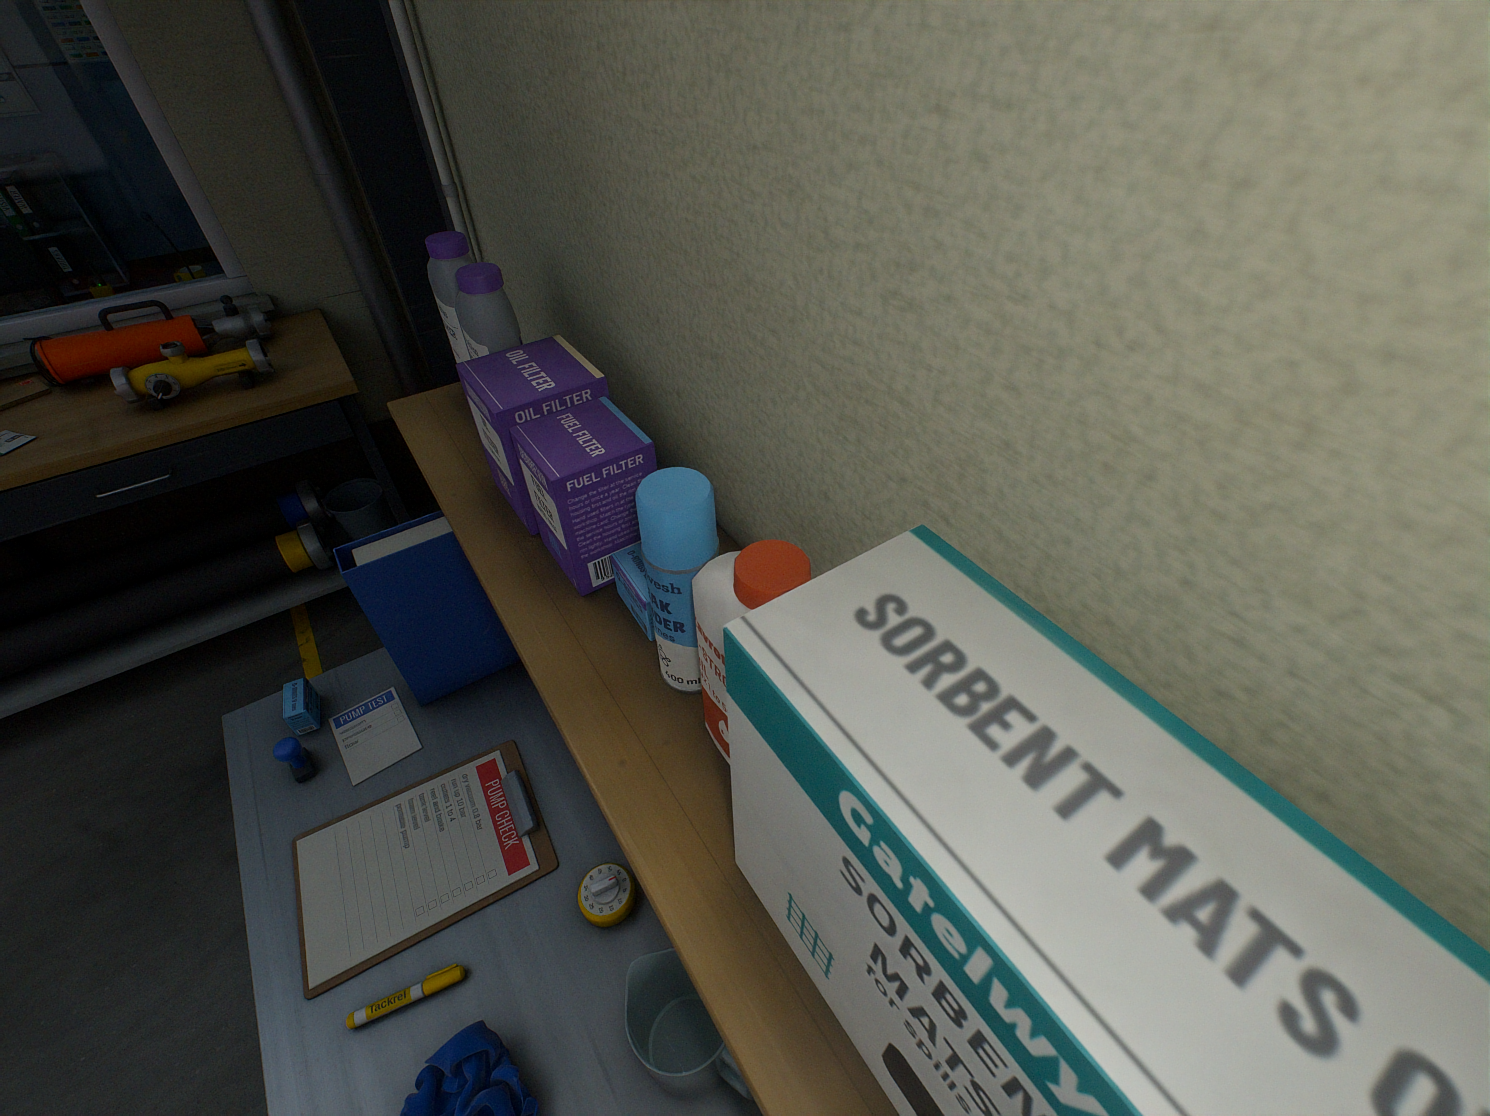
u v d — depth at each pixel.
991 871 0.216
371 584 0.941
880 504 0.467
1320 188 0.210
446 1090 0.738
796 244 0.433
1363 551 0.238
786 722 0.273
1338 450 0.232
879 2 0.314
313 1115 0.741
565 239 0.778
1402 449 0.218
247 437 1.854
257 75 1.887
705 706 0.509
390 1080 0.763
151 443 1.736
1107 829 0.226
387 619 0.989
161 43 1.755
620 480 0.591
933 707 0.261
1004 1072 0.230
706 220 0.511
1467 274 0.191
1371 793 0.268
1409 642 0.237
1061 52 0.257
